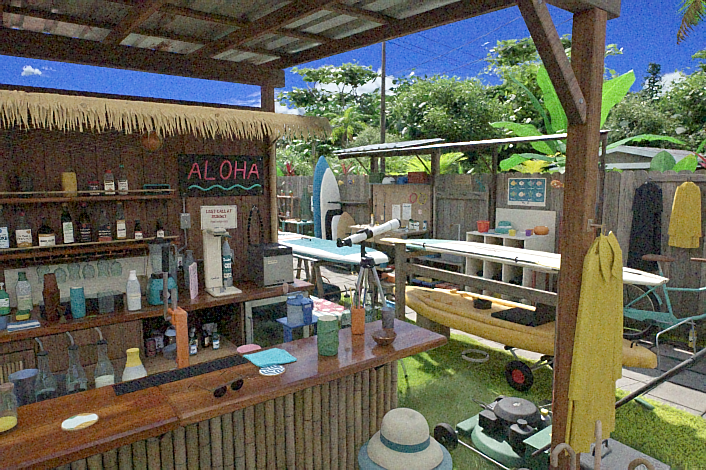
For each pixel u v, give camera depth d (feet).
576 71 5.879
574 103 5.680
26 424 4.317
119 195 10.463
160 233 11.196
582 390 5.756
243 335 11.031
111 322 9.205
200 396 4.850
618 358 6.311
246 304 10.948
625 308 16.126
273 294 11.288
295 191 37.063
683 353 14.997
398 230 24.895
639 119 70.455
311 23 9.946
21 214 9.527
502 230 20.424
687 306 15.878
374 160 29.053
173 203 11.614
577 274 6.084
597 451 5.392
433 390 12.038
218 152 12.160
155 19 9.830
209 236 11.092
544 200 19.801
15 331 8.399
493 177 21.559
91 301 9.727
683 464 9.137
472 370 13.803
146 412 4.524
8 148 9.559
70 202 10.302
